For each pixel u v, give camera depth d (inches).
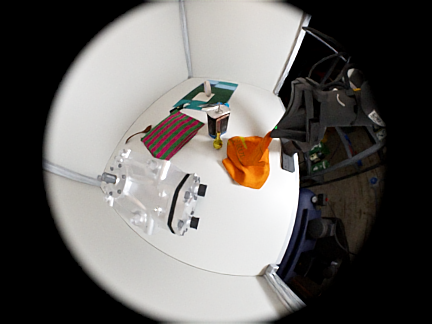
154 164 5.42
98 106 5.44
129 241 4.52
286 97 47.81
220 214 8.62
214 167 10.89
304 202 21.44
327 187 19.61
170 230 4.35
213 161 11.21
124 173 4.22
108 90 5.81
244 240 7.20
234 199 9.33
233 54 15.38
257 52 12.46
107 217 4.87
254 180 9.19
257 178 9.32
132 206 4.08
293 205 8.66
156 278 2.21
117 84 6.82
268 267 4.84
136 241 5.24
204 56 17.69
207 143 12.31
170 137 12.02
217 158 11.39
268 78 18.87
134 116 14.53
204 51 15.88
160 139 11.90
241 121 14.39
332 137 20.22
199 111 15.41
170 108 16.26
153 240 6.58
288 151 10.80
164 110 16.07
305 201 21.35
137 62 7.35
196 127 13.12
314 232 11.19
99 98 4.93
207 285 3.10
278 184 9.93
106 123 8.38
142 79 11.28
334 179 16.79
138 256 3.49
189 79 25.33
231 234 7.60
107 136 9.45
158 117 15.11
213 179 10.27
